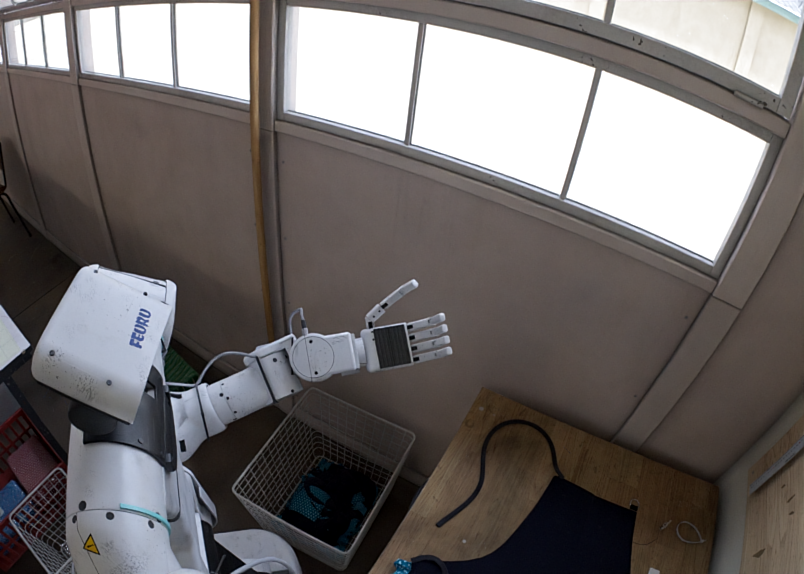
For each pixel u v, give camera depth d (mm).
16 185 2707
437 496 976
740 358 866
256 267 1548
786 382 820
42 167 2207
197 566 542
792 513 613
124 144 1588
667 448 1104
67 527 291
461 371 1332
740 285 777
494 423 1142
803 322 737
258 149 1190
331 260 1346
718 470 1047
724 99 630
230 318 1829
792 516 608
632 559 855
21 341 1002
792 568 514
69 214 2277
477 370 1299
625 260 911
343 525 1566
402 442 1696
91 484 316
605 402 1133
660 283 893
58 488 1376
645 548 875
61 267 2542
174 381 1973
